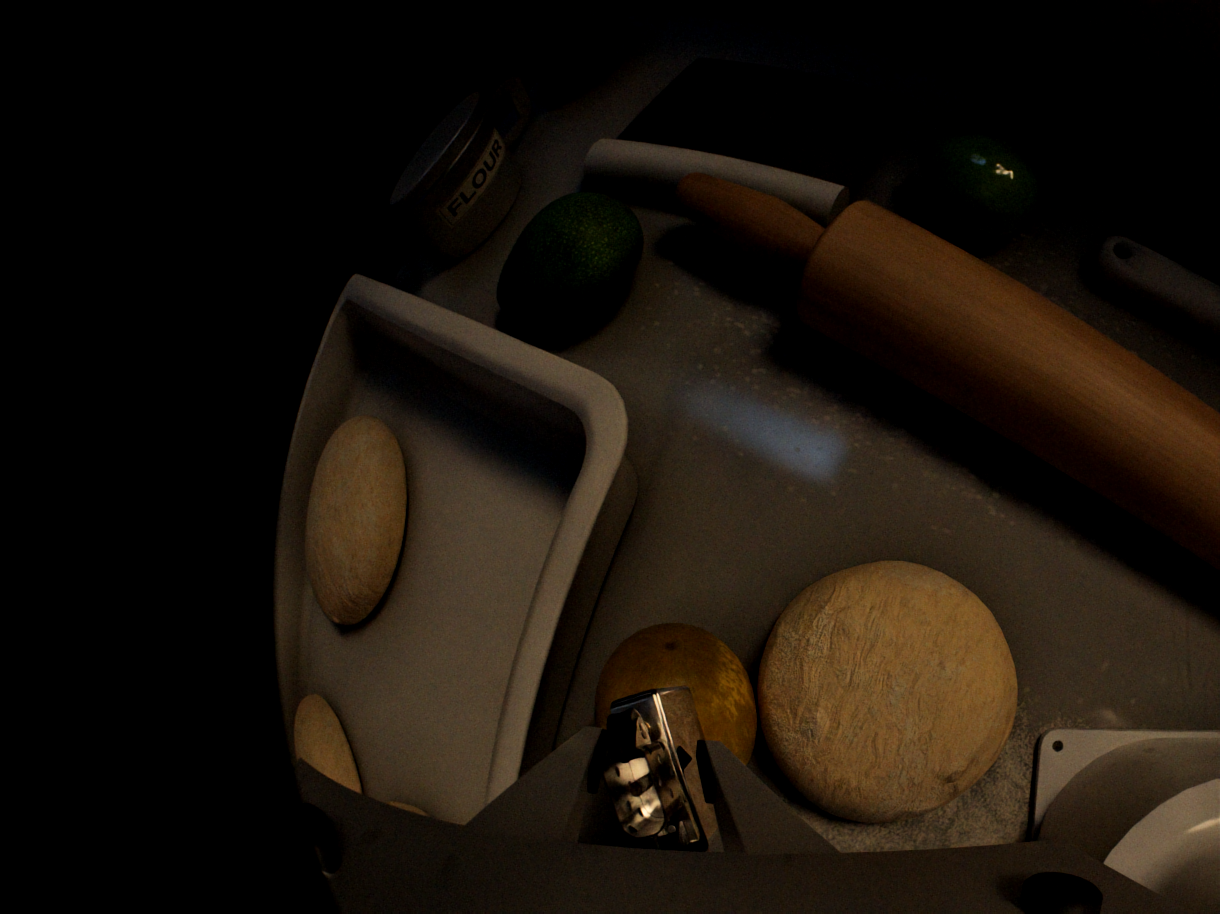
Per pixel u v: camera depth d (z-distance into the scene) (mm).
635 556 225
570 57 159
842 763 205
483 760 198
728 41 225
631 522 224
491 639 202
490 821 52
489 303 197
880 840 252
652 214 222
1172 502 237
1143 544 285
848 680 204
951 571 261
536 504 209
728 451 236
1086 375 216
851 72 246
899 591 219
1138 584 284
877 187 252
